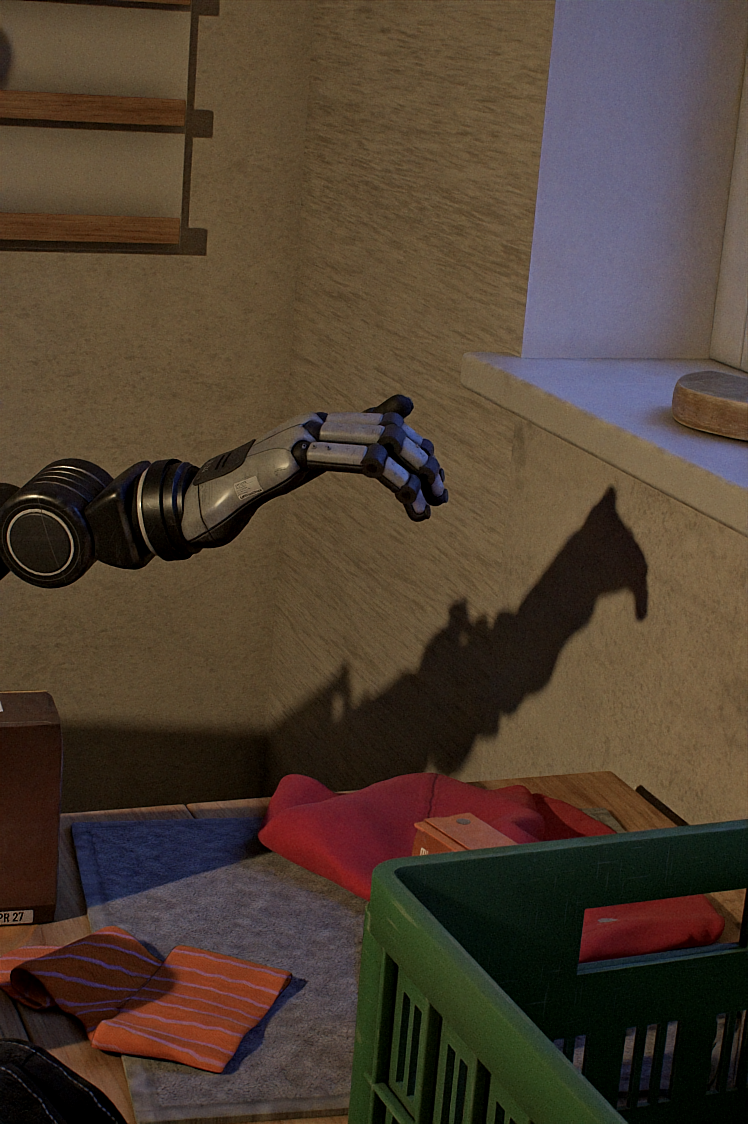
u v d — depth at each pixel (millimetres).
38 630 2097
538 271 1574
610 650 1466
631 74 1554
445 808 1258
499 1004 720
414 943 780
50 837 1101
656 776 1409
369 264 1890
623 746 1452
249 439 2120
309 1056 995
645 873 877
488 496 1657
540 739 1580
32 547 1285
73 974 1035
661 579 1393
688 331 1638
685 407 1374
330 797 1283
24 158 1938
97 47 1932
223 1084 964
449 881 837
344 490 1973
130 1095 953
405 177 1801
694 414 1365
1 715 1090
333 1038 1013
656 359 1630
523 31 1567
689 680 1362
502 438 1628
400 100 1806
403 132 1802
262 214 2053
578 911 868
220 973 1054
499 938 856
